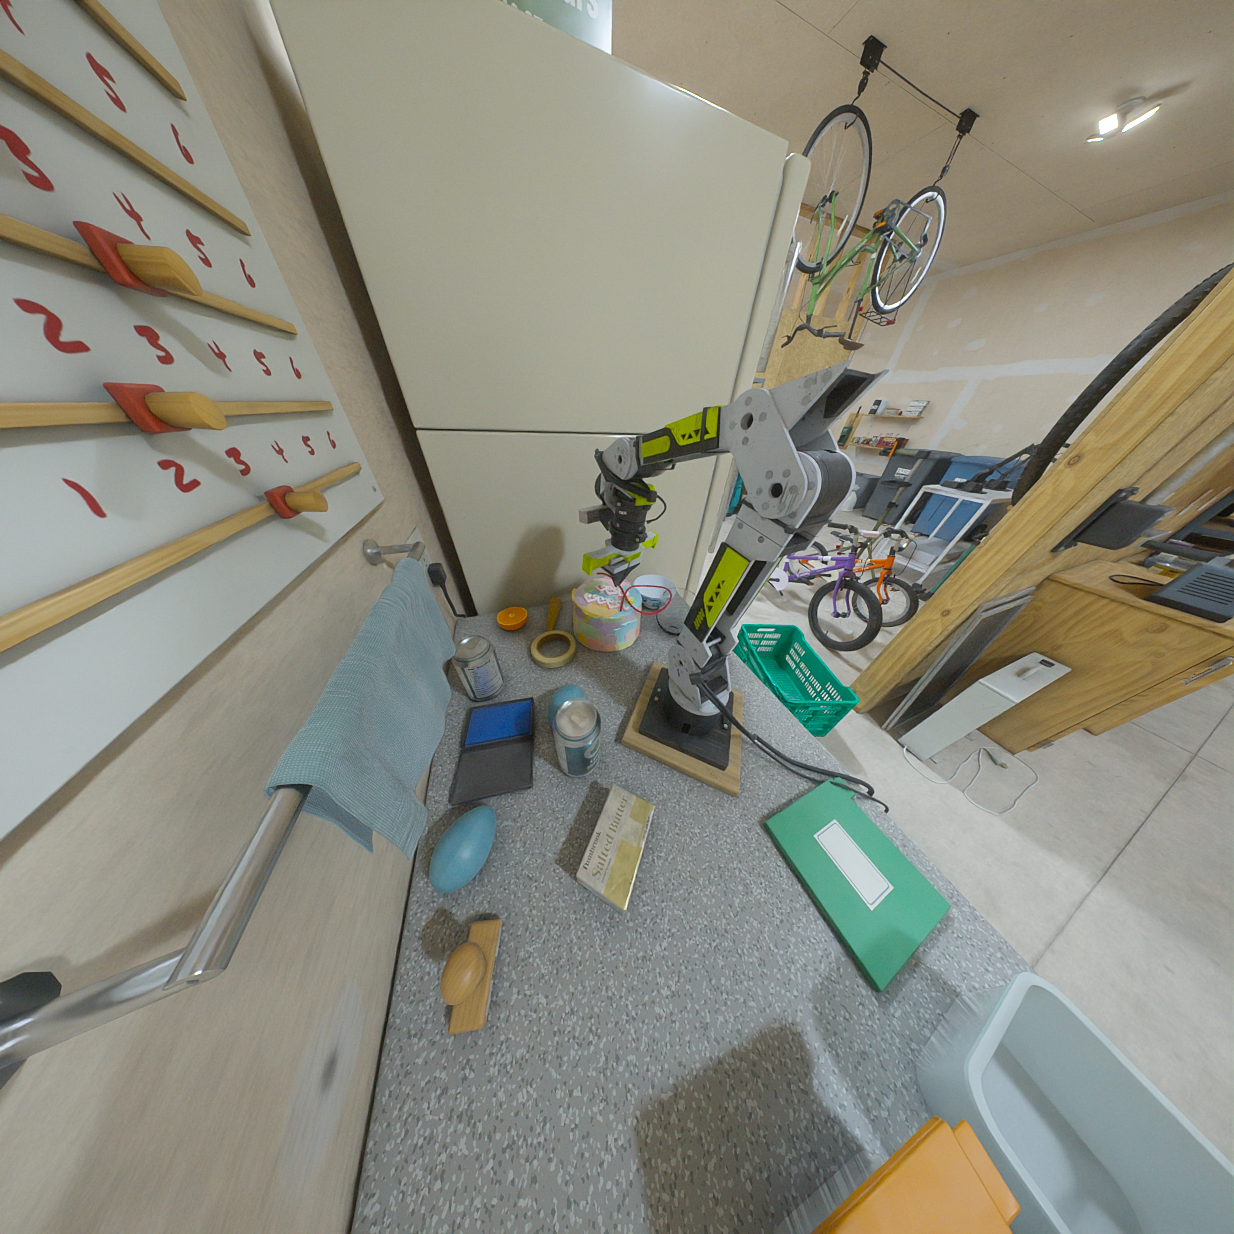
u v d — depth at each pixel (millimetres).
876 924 291
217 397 185
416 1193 188
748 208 476
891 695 1511
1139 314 2757
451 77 323
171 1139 120
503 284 428
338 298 397
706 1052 234
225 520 172
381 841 284
